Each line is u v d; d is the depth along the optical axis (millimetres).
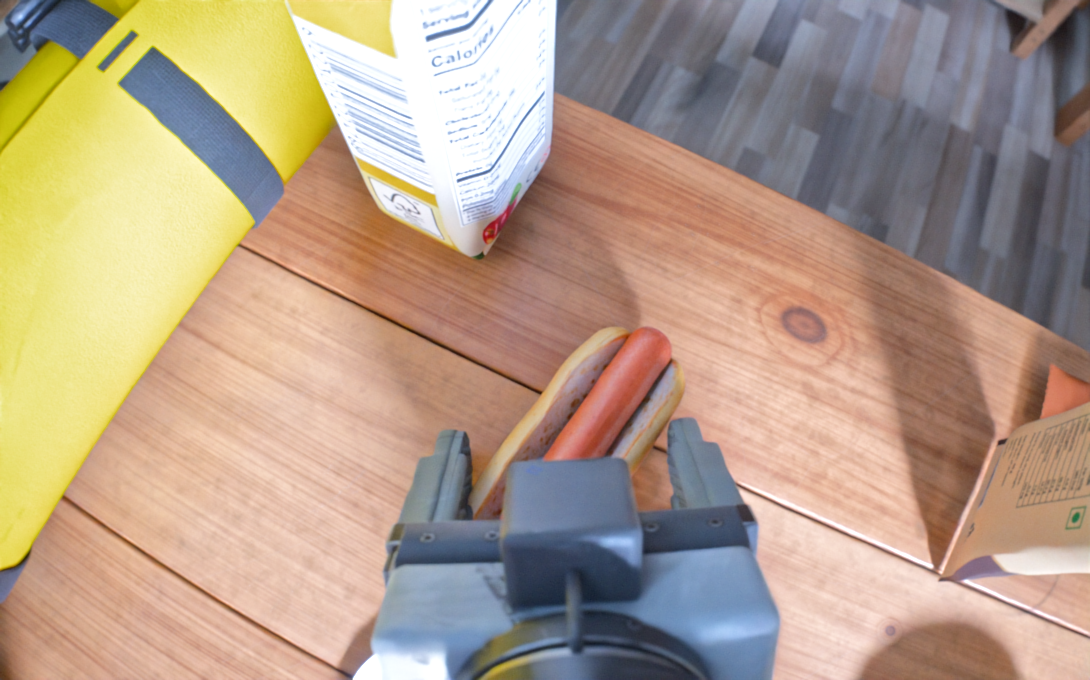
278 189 277
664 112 1243
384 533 281
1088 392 312
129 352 236
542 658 130
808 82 1298
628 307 320
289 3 172
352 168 327
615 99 1242
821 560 294
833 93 1296
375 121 214
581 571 154
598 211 332
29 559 257
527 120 258
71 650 249
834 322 328
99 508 269
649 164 343
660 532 186
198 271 254
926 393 322
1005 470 267
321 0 162
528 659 136
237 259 308
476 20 174
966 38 1387
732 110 1259
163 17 212
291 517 278
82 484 271
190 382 290
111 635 254
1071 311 1212
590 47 1272
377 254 316
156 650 255
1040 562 221
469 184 249
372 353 302
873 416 316
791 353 321
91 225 206
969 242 1230
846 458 309
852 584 292
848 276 335
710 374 314
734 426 308
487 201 266
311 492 282
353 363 300
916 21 1383
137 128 210
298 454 286
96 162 203
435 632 149
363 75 190
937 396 322
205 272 261
